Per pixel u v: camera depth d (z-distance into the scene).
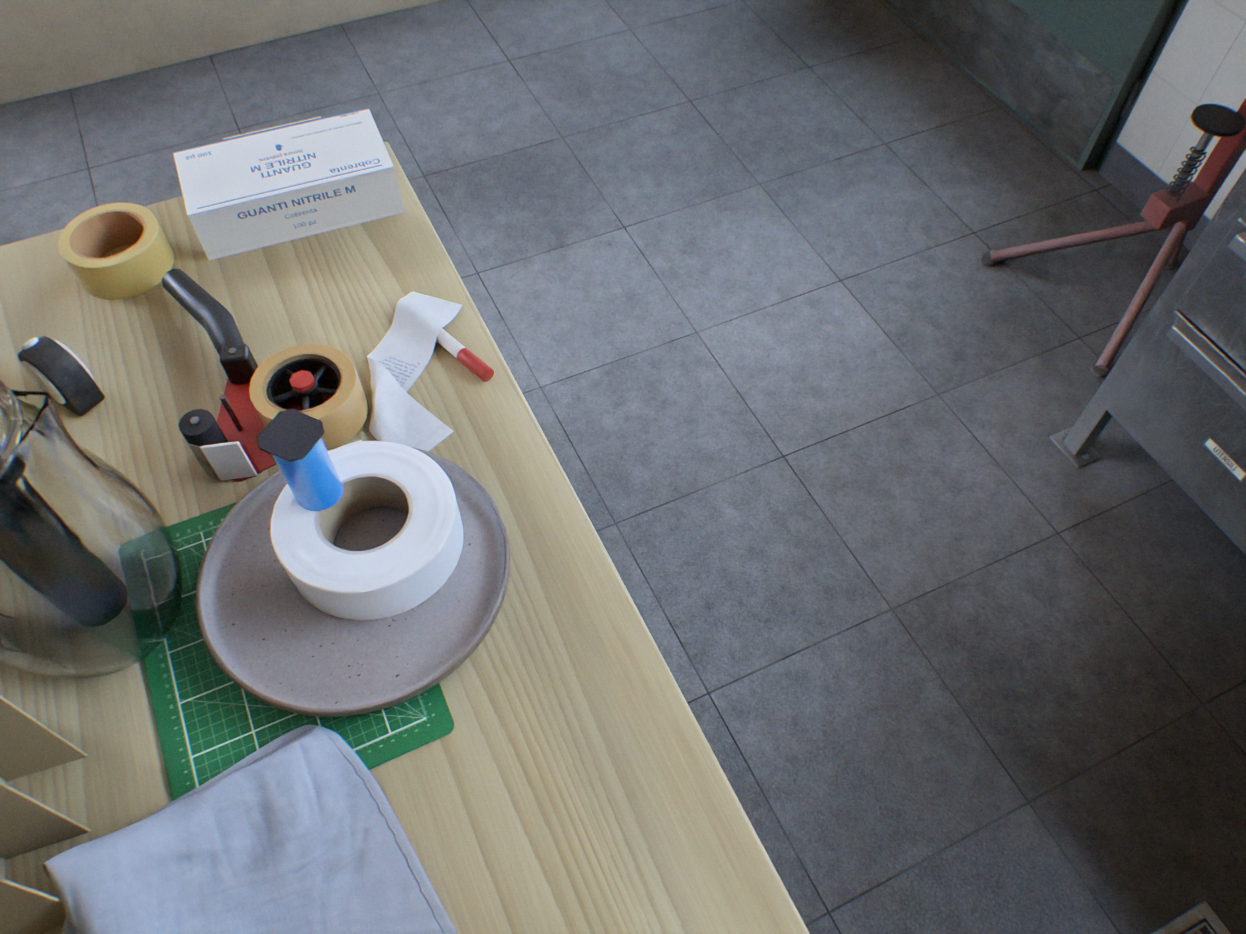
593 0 2.964
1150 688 1.695
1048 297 2.252
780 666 1.707
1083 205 2.443
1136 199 2.443
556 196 2.437
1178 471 1.715
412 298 1.033
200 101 2.640
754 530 1.871
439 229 2.358
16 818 0.657
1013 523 1.890
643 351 2.140
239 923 0.677
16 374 0.972
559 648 0.808
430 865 0.708
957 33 2.736
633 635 0.816
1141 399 1.735
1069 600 1.794
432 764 0.750
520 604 0.831
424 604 0.814
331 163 1.070
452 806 0.732
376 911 0.688
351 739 0.758
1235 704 1.680
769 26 2.895
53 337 1.001
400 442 0.929
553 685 0.789
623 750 0.759
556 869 0.707
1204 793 1.589
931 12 2.801
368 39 2.824
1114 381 1.806
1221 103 2.140
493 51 2.798
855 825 1.552
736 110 2.654
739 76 2.745
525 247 2.328
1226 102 2.129
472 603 0.815
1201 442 1.645
